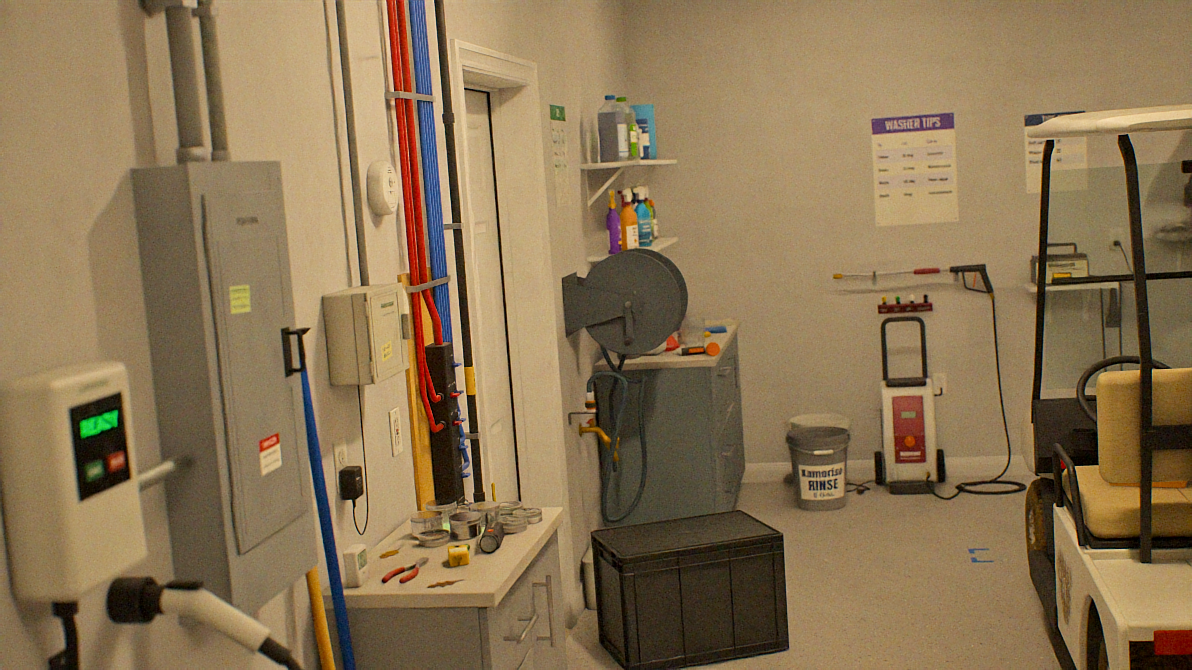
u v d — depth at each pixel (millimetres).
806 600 5484
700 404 5981
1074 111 7050
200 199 2266
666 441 6028
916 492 7045
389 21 3493
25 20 1983
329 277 3082
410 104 3599
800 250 7384
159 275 2265
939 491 7075
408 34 3727
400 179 3601
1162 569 3701
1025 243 7174
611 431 5903
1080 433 4809
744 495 7285
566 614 5333
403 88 3598
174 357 2278
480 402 4235
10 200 1927
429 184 3727
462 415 4054
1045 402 4957
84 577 1881
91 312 2116
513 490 5230
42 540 1859
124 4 2259
